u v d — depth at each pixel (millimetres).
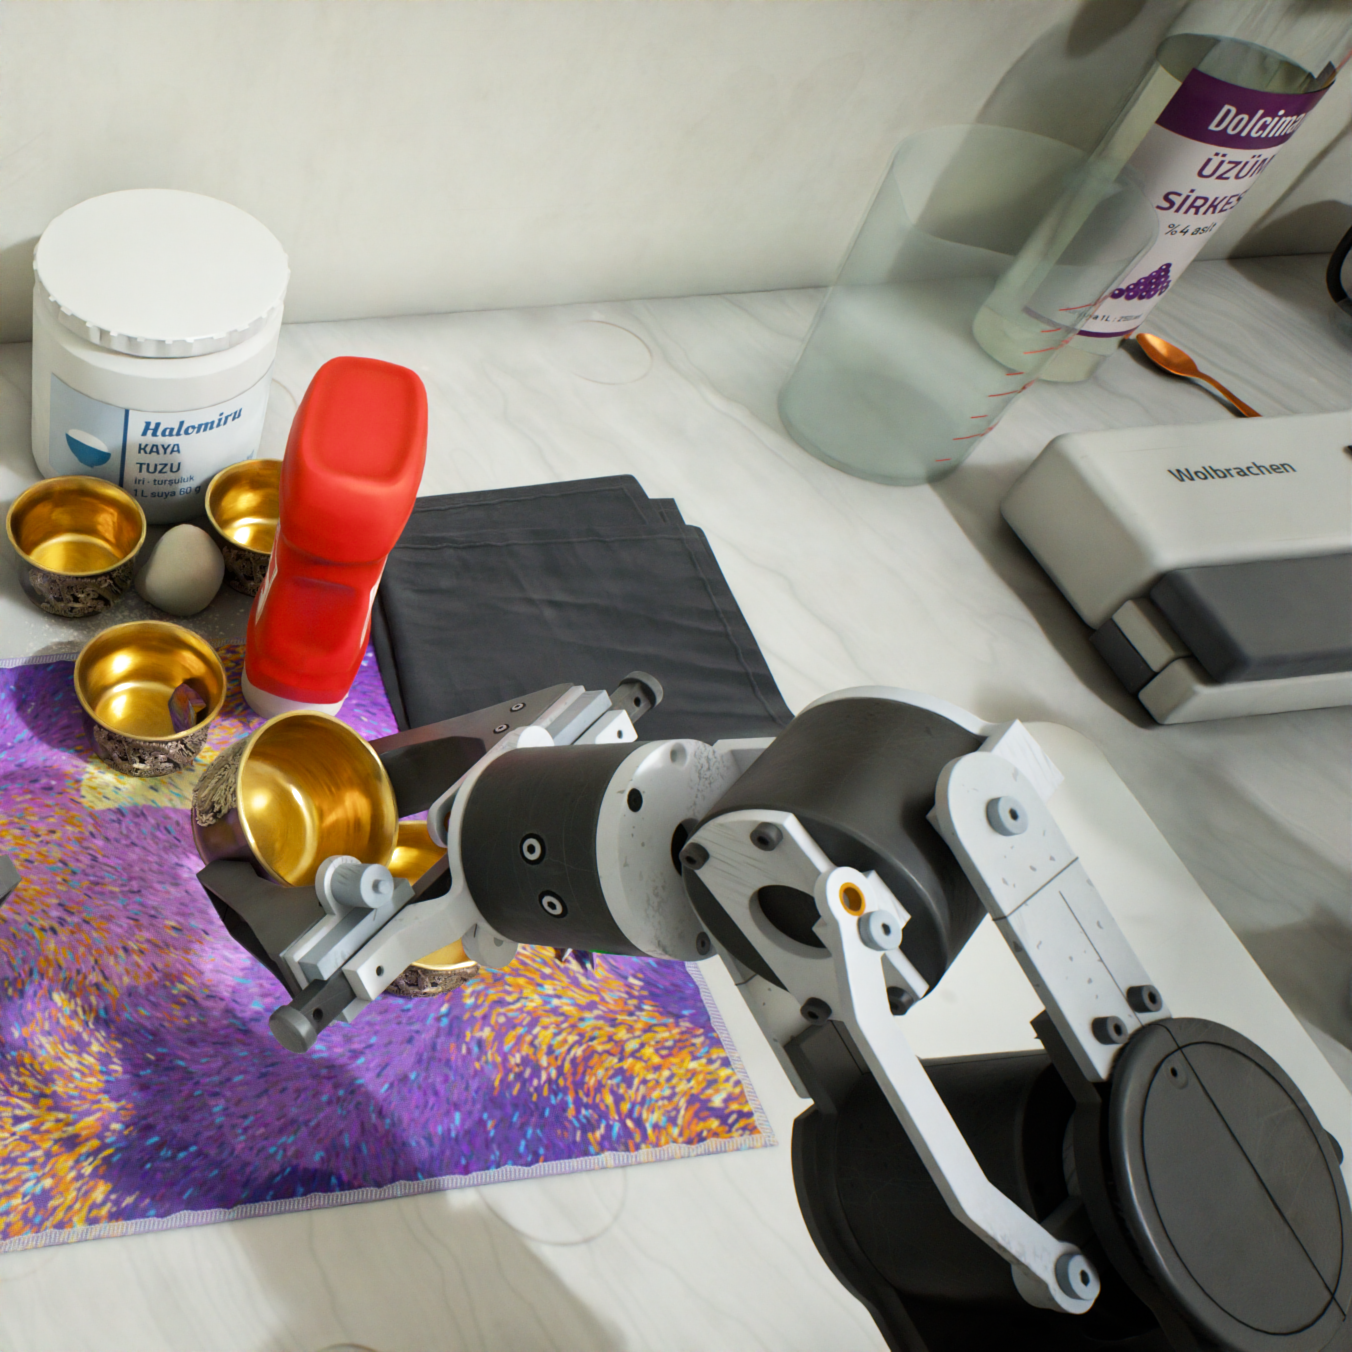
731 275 829
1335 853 603
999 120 767
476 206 763
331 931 381
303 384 775
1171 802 617
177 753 590
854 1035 265
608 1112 521
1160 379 798
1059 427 770
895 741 297
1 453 734
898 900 281
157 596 644
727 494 730
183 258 643
